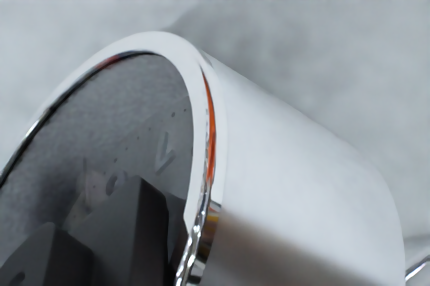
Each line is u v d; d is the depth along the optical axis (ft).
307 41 0.622
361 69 0.619
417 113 0.620
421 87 0.614
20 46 0.671
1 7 0.665
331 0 0.610
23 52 0.672
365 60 0.617
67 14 0.655
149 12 0.641
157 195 0.439
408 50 0.608
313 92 0.632
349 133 0.635
